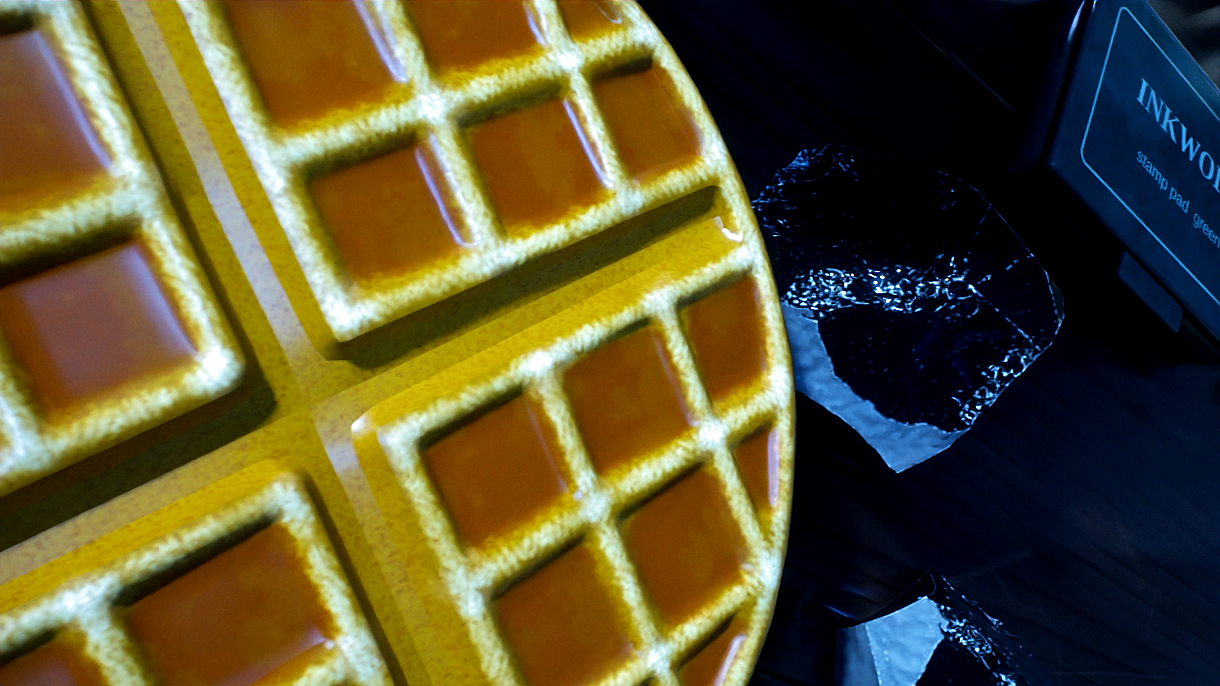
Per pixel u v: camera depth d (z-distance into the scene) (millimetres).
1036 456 290
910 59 277
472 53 161
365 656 141
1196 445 335
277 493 137
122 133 131
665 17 233
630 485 167
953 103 285
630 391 171
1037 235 300
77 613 123
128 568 126
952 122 284
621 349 170
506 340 162
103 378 128
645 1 230
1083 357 306
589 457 164
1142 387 322
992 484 278
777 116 249
